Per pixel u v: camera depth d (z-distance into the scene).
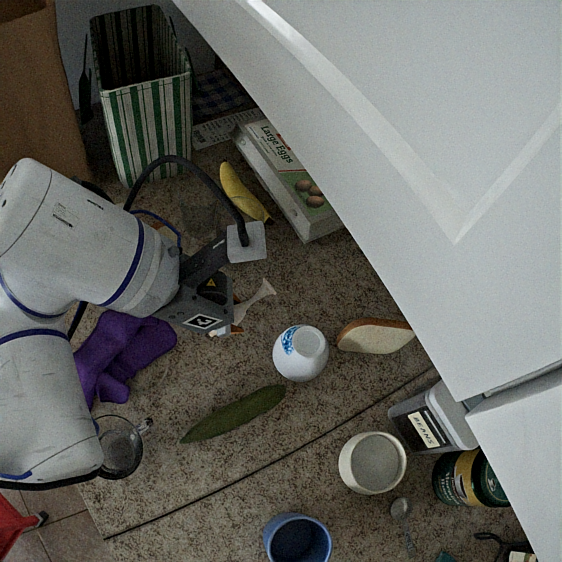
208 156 0.781
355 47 0.135
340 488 0.554
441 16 0.095
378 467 0.534
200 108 0.826
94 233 0.314
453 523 0.548
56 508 1.164
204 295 0.444
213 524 0.502
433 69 0.109
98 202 0.328
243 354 0.621
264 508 0.524
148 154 0.651
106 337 0.585
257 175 0.730
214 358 0.610
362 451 0.543
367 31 0.125
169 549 0.474
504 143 0.099
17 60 0.381
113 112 0.537
